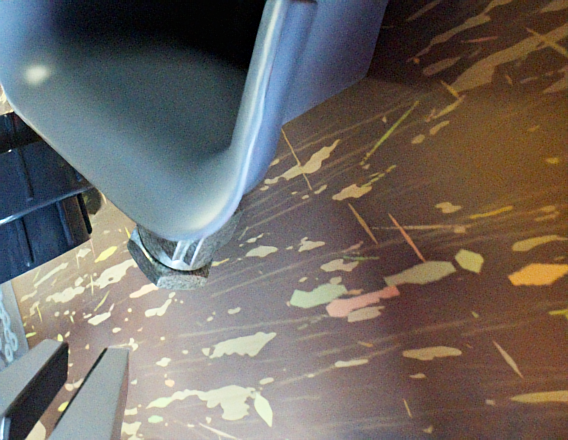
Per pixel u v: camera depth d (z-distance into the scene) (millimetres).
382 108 216
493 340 190
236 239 277
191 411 306
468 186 193
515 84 181
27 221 312
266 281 263
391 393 218
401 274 212
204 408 298
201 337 298
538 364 181
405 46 208
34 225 312
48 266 432
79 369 396
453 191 197
